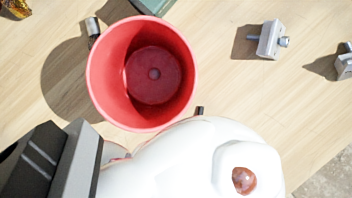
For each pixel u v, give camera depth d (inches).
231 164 2.69
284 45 14.15
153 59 15.27
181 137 2.90
